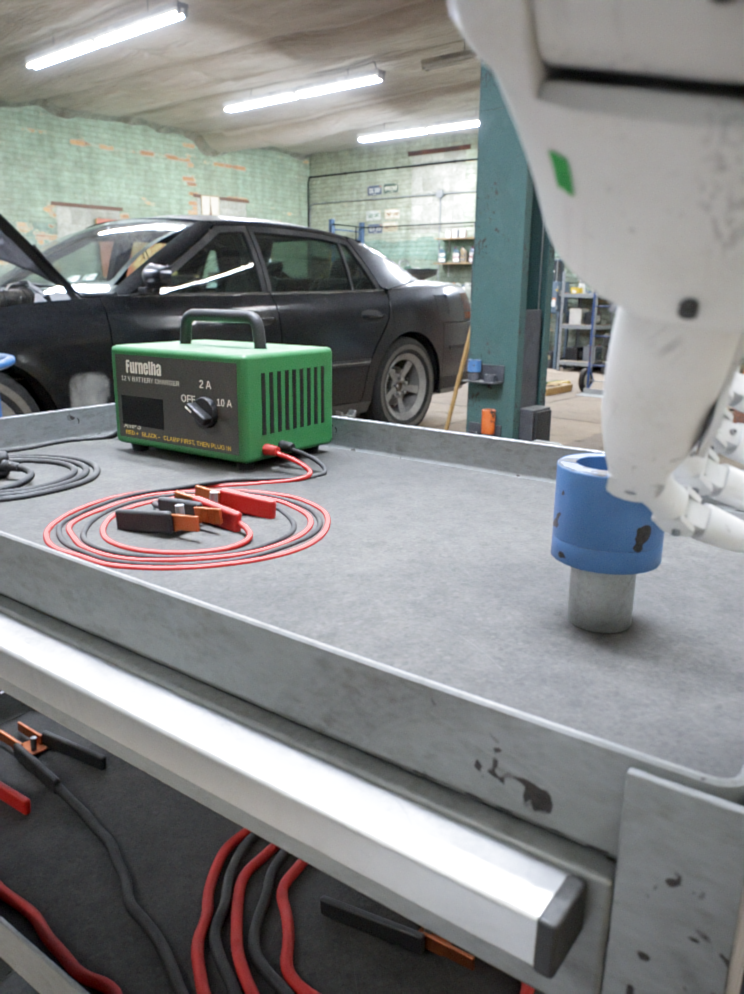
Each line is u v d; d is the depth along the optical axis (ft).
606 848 0.902
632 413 0.702
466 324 20.027
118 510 2.033
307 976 2.019
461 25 0.392
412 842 0.961
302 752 1.146
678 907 0.846
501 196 11.264
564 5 0.359
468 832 0.980
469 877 0.904
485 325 11.841
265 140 35.733
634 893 0.875
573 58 0.404
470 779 0.999
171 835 2.538
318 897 2.287
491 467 2.743
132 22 20.864
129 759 1.438
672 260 0.506
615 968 0.910
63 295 12.916
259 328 2.802
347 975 2.024
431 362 19.359
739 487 0.970
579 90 0.424
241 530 2.048
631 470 0.799
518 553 1.897
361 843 0.985
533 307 12.317
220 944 2.088
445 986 1.995
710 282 0.510
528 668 1.318
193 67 26.309
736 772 1.035
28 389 12.935
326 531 2.035
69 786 2.779
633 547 1.371
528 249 11.320
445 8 19.924
